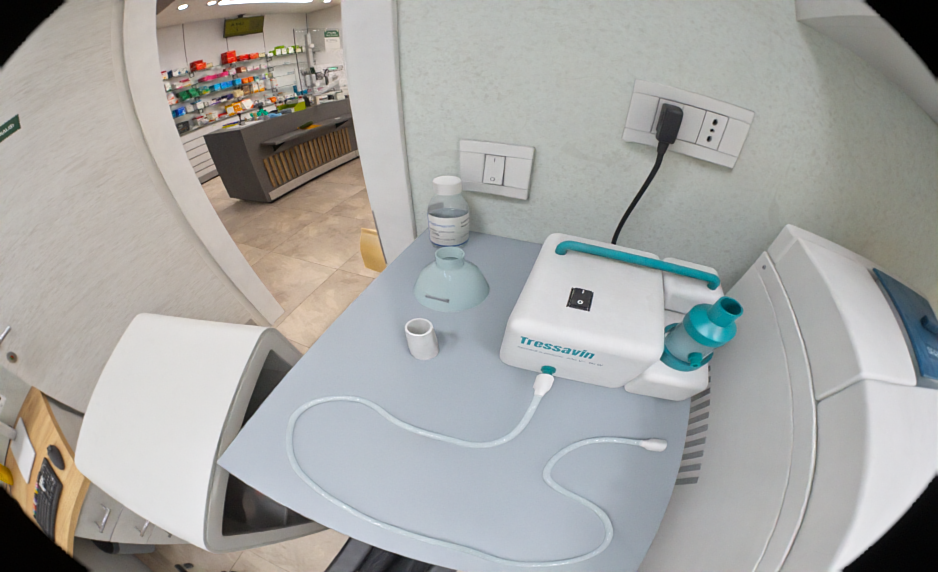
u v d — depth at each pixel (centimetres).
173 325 46.0
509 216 39.9
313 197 260.4
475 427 22.6
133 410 30.3
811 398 10.7
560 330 20.5
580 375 23.6
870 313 10.3
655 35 16.1
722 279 34.7
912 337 7.0
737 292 25.9
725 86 17.3
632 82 21.3
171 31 147.2
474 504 17.1
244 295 125.3
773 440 11.9
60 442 22.4
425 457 20.4
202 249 98.5
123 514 23.6
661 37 16.0
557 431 22.1
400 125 32.8
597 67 21.3
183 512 18.8
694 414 24.1
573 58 21.3
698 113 20.5
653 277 24.5
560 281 24.1
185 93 236.5
